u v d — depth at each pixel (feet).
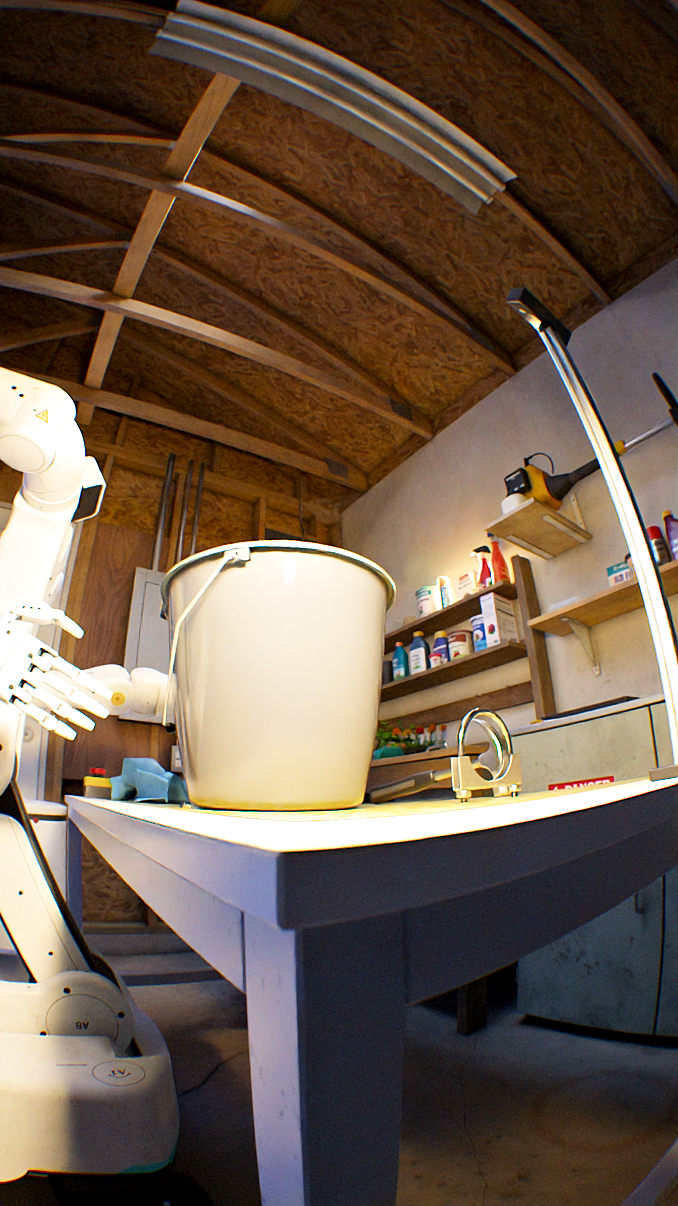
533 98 3.083
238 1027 3.682
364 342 7.332
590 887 0.580
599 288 4.871
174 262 6.309
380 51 2.988
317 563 1.697
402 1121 2.060
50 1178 0.767
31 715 1.487
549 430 6.004
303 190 5.169
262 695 1.557
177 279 6.851
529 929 0.494
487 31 2.339
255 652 1.589
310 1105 0.296
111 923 5.824
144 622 7.120
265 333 7.582
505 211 4.740
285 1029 0.343
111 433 8.445
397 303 6.552
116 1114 1.050
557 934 0.517
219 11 1.663
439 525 7.772
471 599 6.175
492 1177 1.307
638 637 4.587
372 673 1.783
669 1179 0.532
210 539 8.941
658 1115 1.361
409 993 0.389
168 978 3.567
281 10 1.875
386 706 8.155
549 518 4.880
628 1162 1.050
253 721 1.542
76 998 1.582
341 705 1.632
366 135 3.168
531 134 3.582
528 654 5.529
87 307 7.445
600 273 5.019
